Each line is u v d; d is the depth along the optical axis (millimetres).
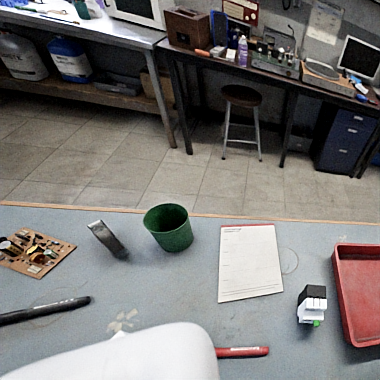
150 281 403
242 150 1906
